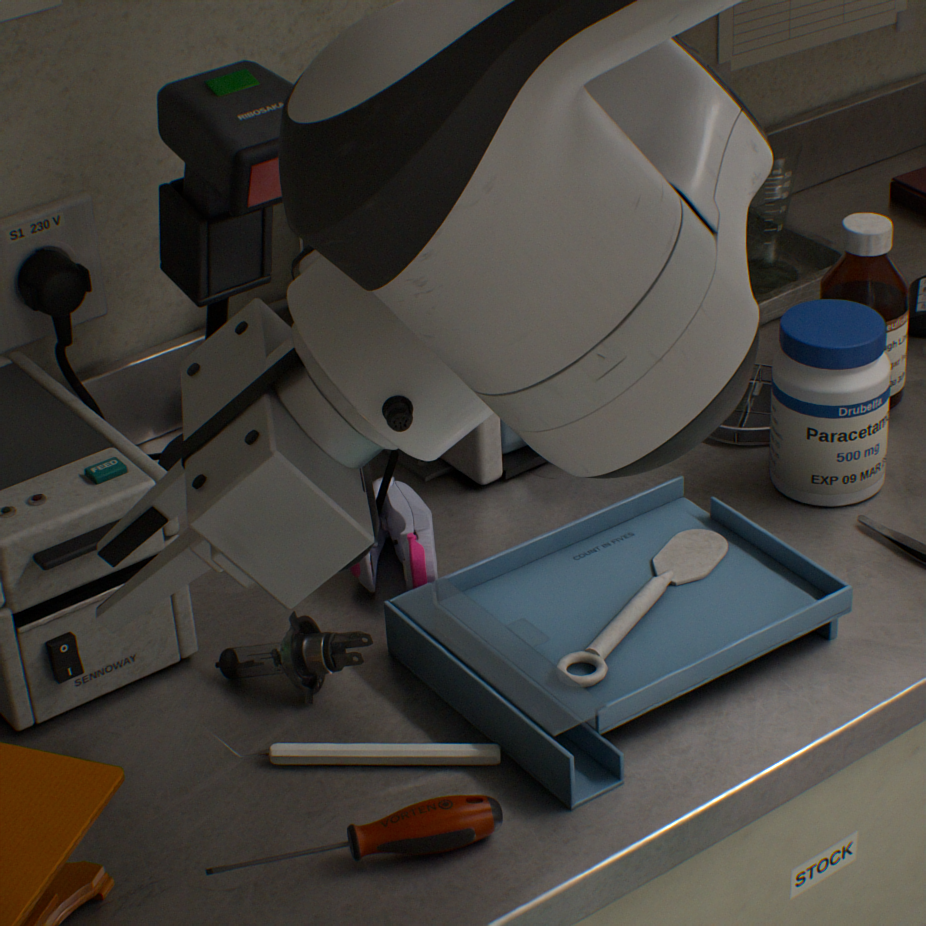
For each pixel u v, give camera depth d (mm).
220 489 773
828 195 1673
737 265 712
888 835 1200
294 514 779
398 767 1099
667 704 1132
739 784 1073
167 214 1250
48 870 945
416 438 794
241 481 769
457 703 1132
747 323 703
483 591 1196
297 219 669
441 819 1027
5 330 1308
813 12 1637
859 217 1342
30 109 1269
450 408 788
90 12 1266
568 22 628
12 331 1312
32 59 1256
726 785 1072
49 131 1283
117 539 870
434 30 643
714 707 1127
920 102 1727
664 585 1178
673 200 692
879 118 1704
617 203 667
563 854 1035
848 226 1331
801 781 1102
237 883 1029
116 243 1346
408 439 792
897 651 1160
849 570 1229
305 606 1228
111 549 872
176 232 1249
